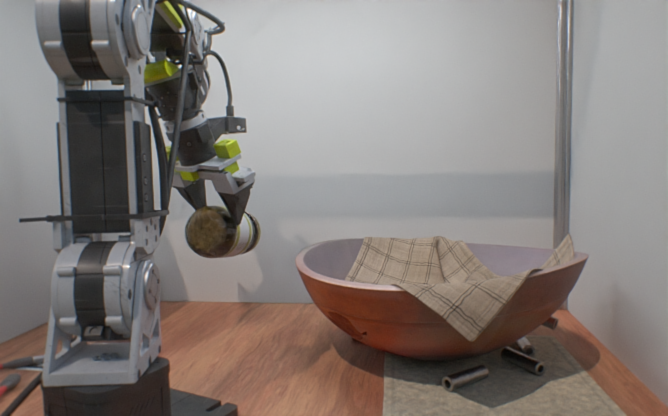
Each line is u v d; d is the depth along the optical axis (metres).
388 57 0.924
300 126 0.956
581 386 0.599
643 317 0.611
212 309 0.959
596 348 0.727
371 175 0.948
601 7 0.737
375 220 0.955
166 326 0.865
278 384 0.632
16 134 0.833
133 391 0.463
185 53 0.636
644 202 0.606
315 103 0.948
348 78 0.937
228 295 1.004
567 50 0.870
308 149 0.958
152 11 0.523
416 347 0.591
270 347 0.758
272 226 0.980
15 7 0.833
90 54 0.452
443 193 0.935
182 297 1.016
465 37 0.905
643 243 0.610
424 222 0.944
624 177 0.662
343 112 0.943
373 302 0.566
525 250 0.768
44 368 0.451
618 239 0.683
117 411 0.449
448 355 0.605
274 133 0.963
